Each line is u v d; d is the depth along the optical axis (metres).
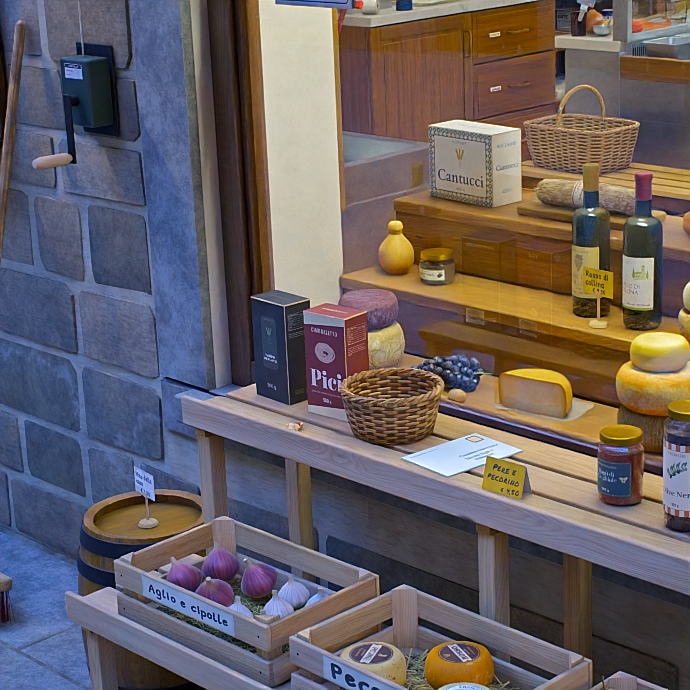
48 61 3.703
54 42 3.656
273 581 2.821
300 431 2.893
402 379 2.923
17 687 3.514
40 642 3.703
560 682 2.386
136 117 3.516
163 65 3.400
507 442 2.799
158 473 3.762
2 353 4.126
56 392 3.990
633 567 2.355
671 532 2.426
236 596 2.722
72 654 3.642
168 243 3.528
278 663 2.605
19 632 3.754
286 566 3.506
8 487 4.266
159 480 3.762
